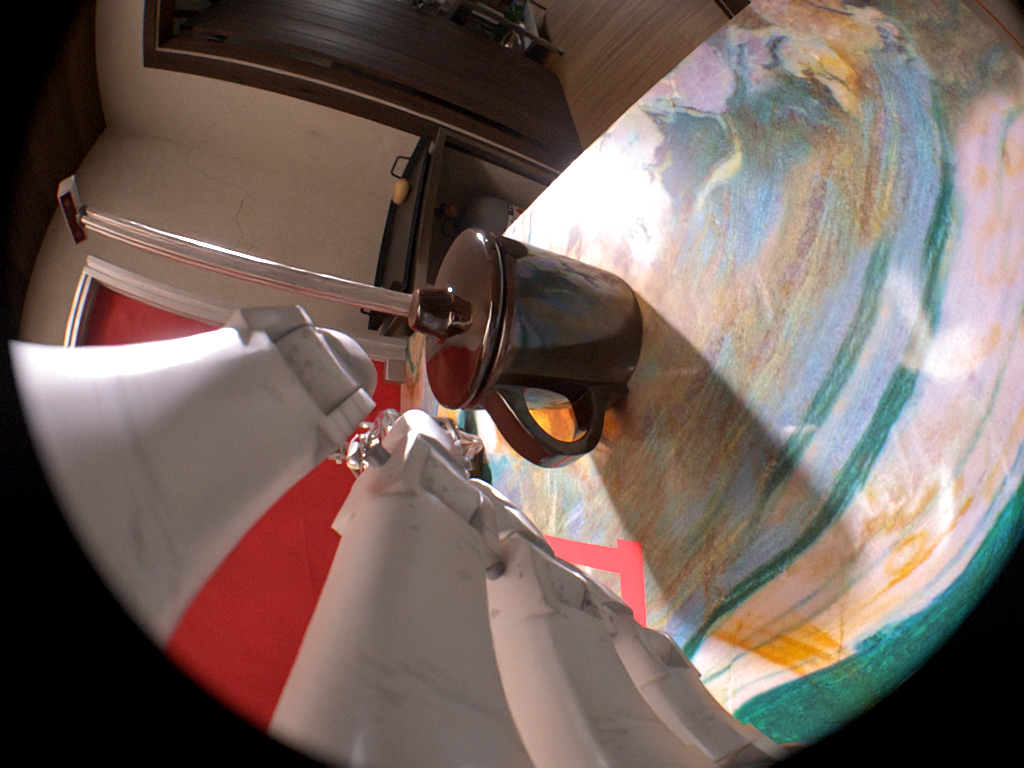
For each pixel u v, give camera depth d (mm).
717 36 152
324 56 890
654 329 158
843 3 81
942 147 54
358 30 1060
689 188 158
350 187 1298
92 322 173
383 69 1028
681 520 114
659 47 1291
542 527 183
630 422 155
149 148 645
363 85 957
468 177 1365
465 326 126
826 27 93
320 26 929
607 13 1746
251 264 252
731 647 62
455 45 1461
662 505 125
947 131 50
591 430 128
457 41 1502
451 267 155
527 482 208
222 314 380
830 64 95
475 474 271
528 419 117
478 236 138
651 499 131
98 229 116
